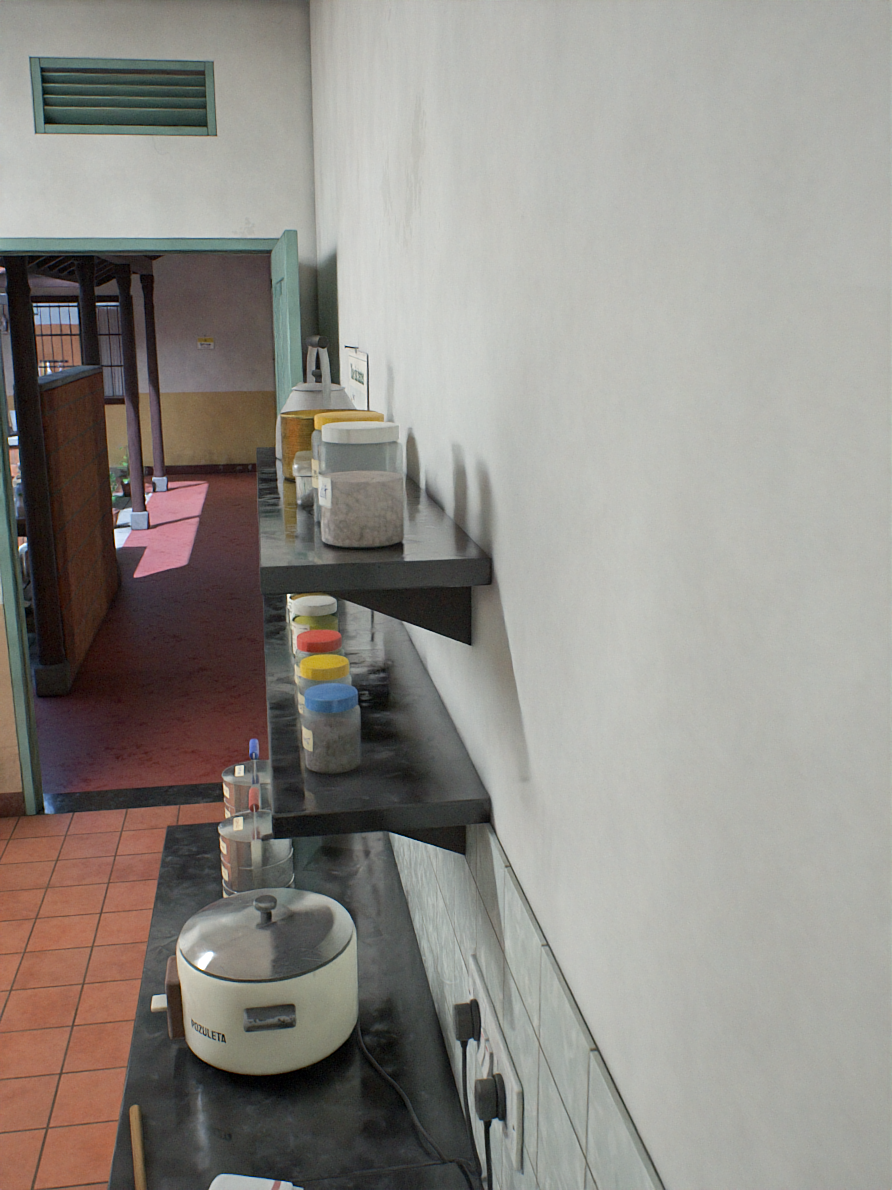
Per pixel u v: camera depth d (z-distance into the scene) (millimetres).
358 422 1241
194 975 1509
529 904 1063
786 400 504
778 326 508
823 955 492
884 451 426
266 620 1955
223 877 1962
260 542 1248
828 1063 491
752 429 540
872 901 449
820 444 475
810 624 491
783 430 508
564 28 820
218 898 2028
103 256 8461
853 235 441
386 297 1978
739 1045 587
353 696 1289
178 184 3841
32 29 3654
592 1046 853
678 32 607
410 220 1644
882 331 424
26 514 5442
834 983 483
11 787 4235
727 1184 611
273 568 1126
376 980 1774
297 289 3014
